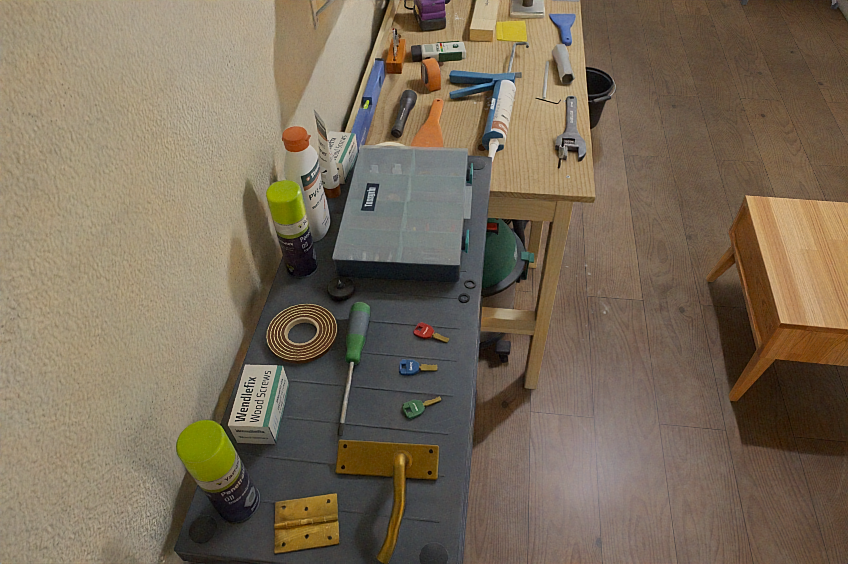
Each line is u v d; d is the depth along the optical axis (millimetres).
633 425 1877
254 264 1017
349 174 1194
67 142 555
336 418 855
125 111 637
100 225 611
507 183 1362
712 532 1667
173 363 775
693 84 3051
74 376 589
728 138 2767
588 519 1699
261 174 1017
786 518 1685
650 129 2826
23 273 514
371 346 932
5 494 513
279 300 995
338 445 809
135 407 697
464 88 1564
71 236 570
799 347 1690
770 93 2982
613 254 2333
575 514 1709
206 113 812
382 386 886
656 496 1734
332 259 1050
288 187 920
